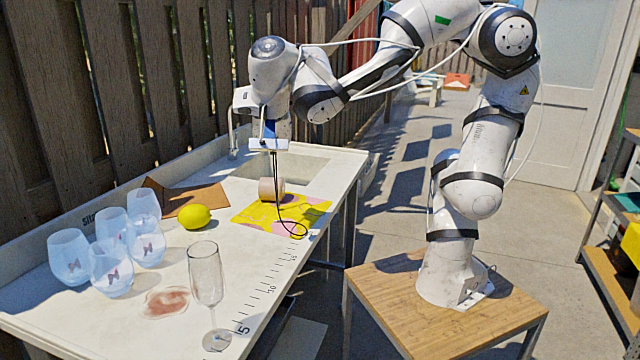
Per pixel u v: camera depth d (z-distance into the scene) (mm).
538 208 3147
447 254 865
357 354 1714
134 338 671
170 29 1459
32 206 972
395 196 3326
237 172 1496
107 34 1120
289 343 1415
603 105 3157
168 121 1455
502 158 747
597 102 3134
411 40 672
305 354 1368
